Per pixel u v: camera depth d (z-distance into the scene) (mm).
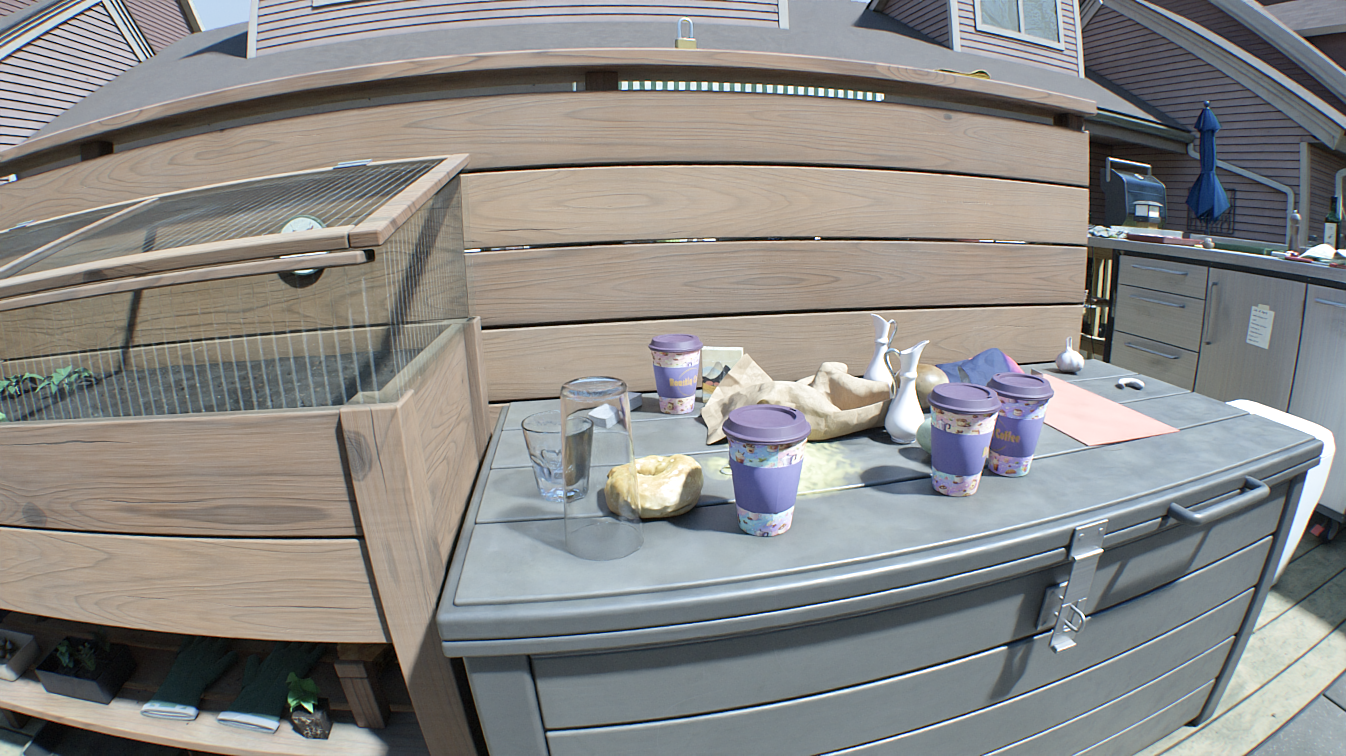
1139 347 2033
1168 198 6798
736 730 570
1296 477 683
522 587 501
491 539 582
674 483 613
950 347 1267
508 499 672
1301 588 1106
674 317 1226
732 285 1155
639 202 1091
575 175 1061
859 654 571
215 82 4754
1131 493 597
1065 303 1318
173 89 4745
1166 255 1904
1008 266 1248
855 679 579
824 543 563
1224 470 625
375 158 991
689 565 536
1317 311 1256
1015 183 1206
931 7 6964
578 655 516
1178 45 6008
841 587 517
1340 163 4668
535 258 1083
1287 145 4729
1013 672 630
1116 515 572
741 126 1088
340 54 5140
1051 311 1296
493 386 1124
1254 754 698
